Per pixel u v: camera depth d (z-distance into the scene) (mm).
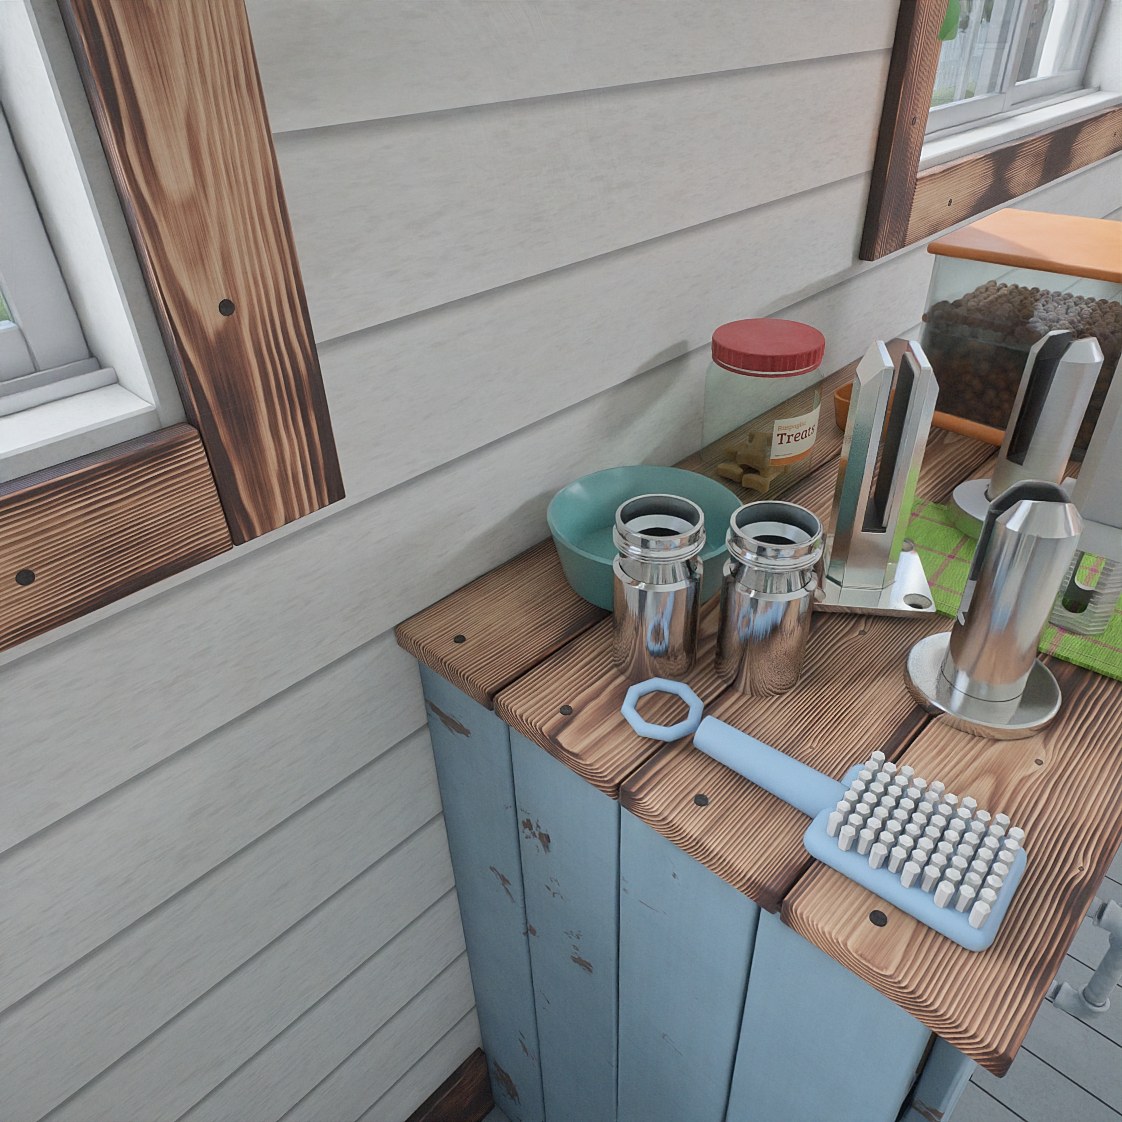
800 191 821
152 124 379
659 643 548
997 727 513
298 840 649
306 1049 759
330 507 553
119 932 558
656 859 534
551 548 716
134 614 481
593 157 606
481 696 578
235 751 572
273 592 545
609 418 735
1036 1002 386
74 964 541
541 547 718
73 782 493
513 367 627
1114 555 531
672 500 548
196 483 458
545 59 544
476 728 641
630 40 590
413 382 564
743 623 531
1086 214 1548
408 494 598
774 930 476
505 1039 932
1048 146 1218
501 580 679
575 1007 742
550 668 588
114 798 517
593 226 632
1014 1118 1048
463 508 644
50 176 412
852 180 886
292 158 449
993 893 396
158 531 453
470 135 524
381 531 593
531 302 615
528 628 626
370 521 582
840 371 1022
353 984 774
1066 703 543
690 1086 642
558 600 654
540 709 555
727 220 752
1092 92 1472
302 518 540
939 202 1019
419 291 540
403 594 632
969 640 519
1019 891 432
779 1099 554
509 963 815
